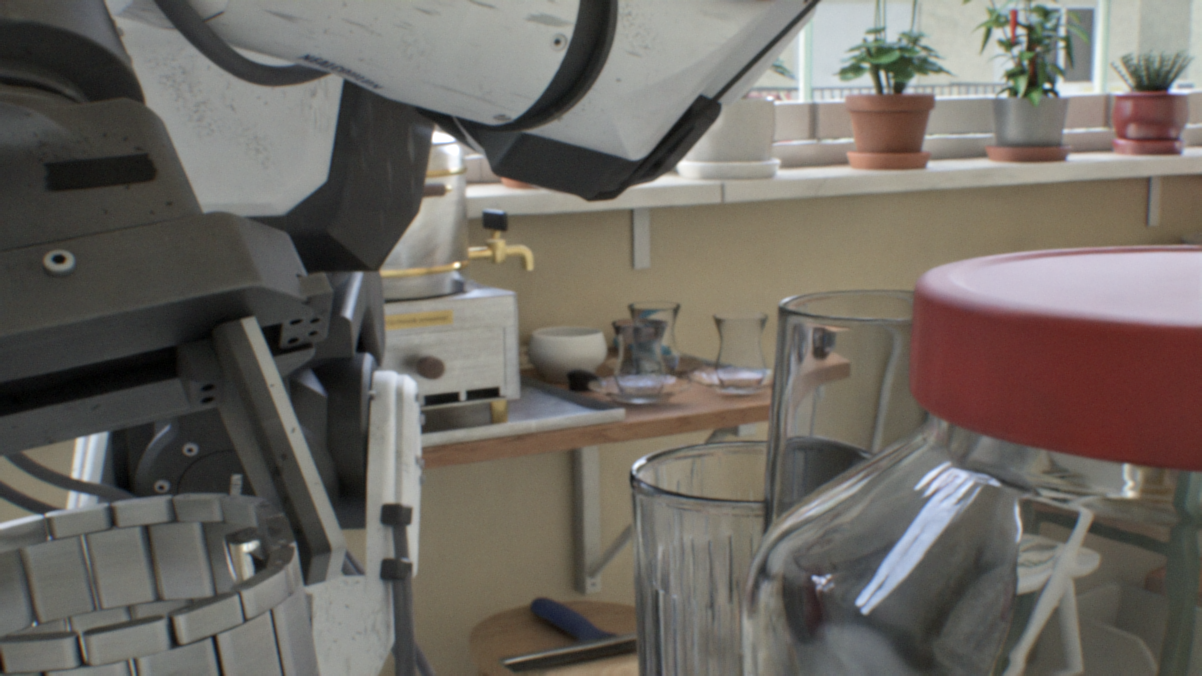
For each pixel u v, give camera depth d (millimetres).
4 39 365
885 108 2199
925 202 2380
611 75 536
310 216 793
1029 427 214
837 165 2340
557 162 583
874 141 2227
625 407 1776
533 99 528
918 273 2396
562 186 593
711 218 2205
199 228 355
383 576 835
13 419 361
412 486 882
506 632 1939
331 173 785
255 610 288
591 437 1687
